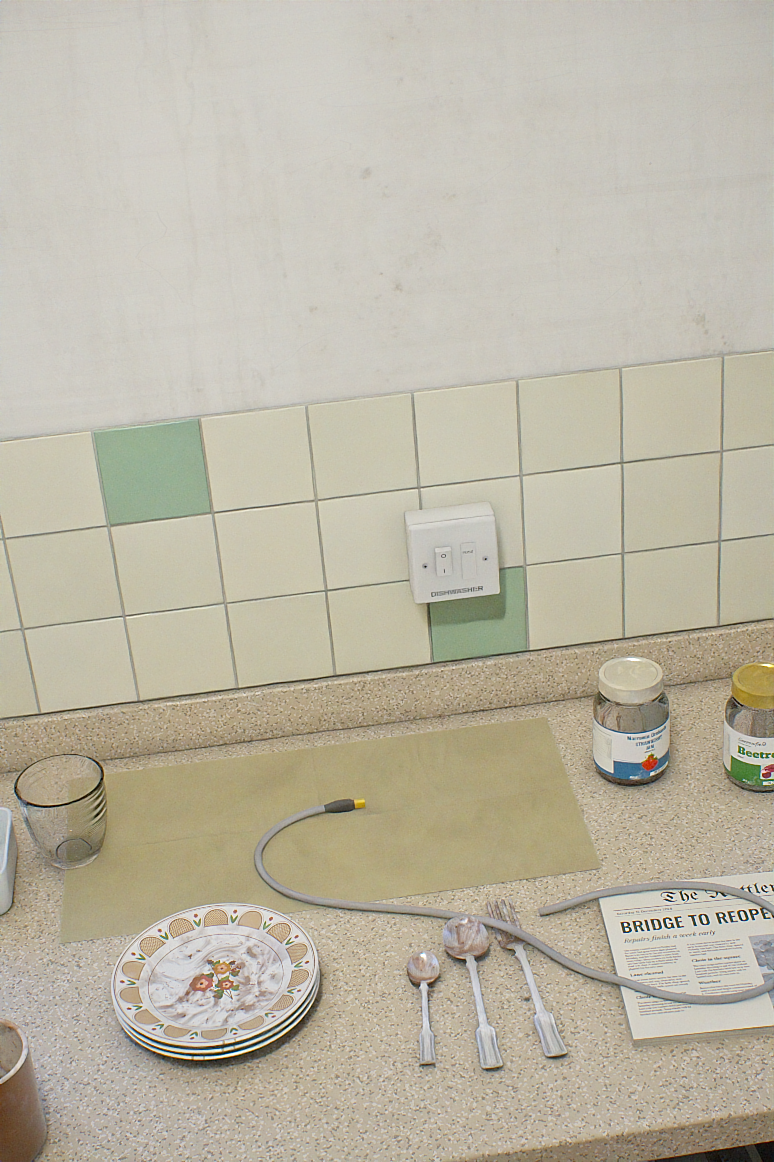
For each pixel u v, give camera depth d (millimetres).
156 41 1454
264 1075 1364
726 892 1498
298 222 1545
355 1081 1351
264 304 1578
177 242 1540
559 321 1621
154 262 1546
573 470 1691
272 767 1740
